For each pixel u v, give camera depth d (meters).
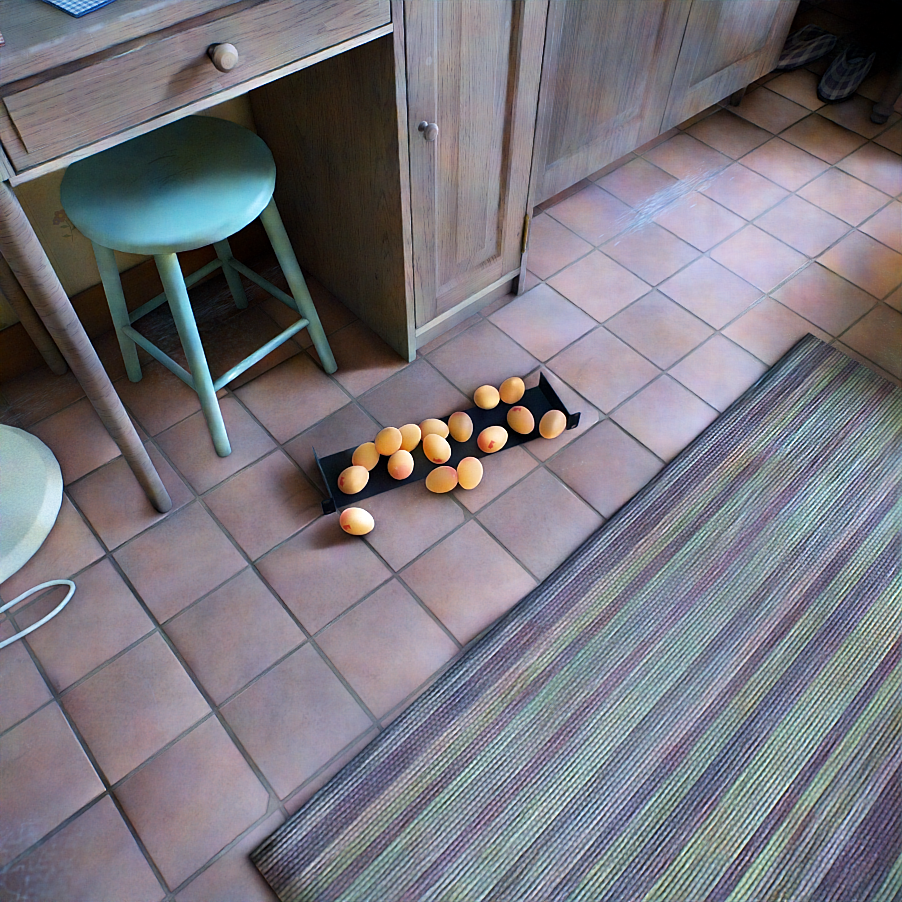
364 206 1.299
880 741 1.090
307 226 1.524
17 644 1.170
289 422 1.417
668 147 1.922
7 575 1.221
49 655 1.160
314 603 1.211
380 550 1.266
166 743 1.088
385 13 0.964
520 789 1.050
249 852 1.009
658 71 1.605
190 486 1.338
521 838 1.015
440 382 1.475
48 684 1.137
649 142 1.933
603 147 1.648
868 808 1.039
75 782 1.057
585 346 1.532
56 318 0.928
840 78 2.039
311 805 1.036
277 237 1.216
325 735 1.096
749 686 1.134
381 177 1.206
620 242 1.713
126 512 1.304
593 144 1.620
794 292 1.625
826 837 1.019
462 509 1.315
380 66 1.051
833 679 1.141
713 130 1.966
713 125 1.979
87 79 0.777
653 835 1.018
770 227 1.747
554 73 1.392
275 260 1.670
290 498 1.323
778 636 1.179
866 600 1.214
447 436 1.398
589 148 1.617
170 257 1.081
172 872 0.995
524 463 1.368
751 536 1.279
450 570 1.246
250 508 1.310
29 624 1.188
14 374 1.463
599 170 1.865
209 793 1.050
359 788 1.049
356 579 1.236
